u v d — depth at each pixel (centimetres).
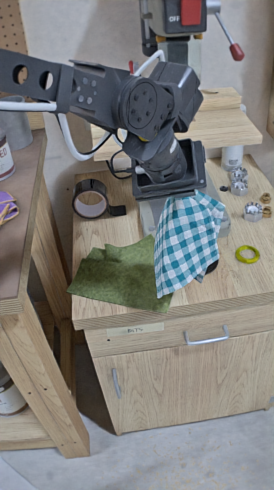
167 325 89.2
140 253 95.2
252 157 126.0
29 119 108.3
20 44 93.3
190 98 45.6
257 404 126.1
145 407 116.0
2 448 119.8
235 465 122.4
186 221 62.8
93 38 97.9
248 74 109.5
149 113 40.0
